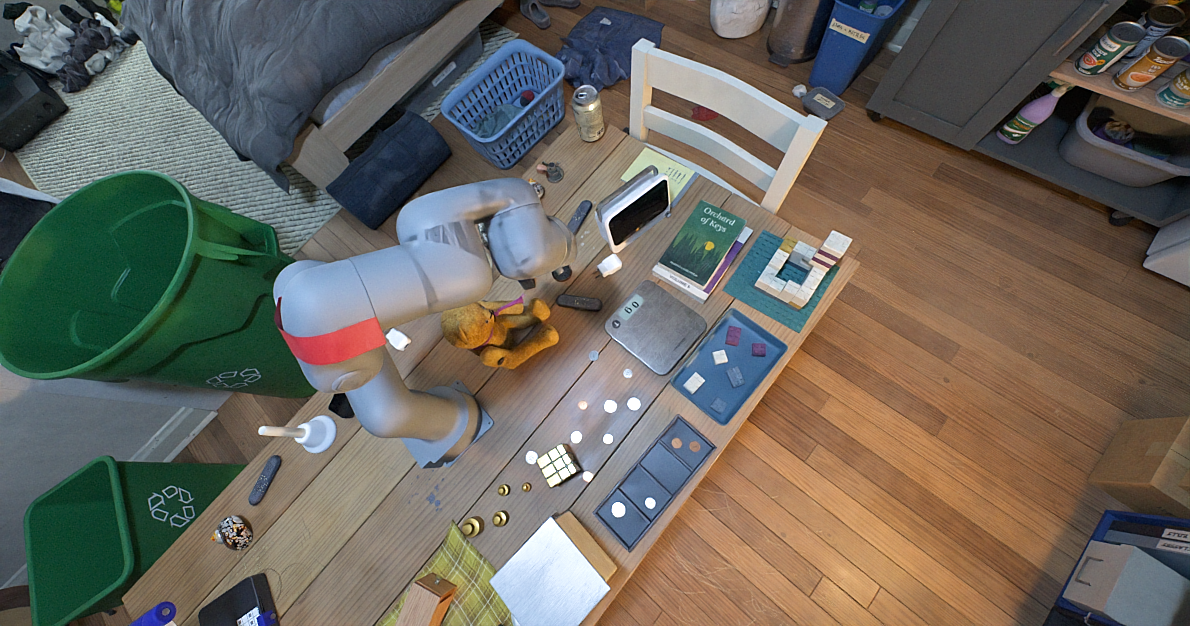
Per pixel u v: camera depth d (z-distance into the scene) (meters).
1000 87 1.323
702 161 1.827
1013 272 1.474
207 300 1.141
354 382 0.445
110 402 1.474
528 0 2.254
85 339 1.272
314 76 1.597
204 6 1.699
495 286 0.947
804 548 1.308
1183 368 1.304
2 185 1.680
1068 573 1.189
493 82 2.186
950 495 1.293
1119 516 1.187
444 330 0.723
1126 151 1.283
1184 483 1.070
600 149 1.025
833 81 1.771
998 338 1.414
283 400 1.772
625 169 0.994
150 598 0.840
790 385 1.470
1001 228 1.531
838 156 1.730
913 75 1.459
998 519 1.255
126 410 1.533
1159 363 1.318
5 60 2.677
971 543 1.246
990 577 1.214
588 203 0.966
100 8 2.872
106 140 2.544
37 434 1.360
